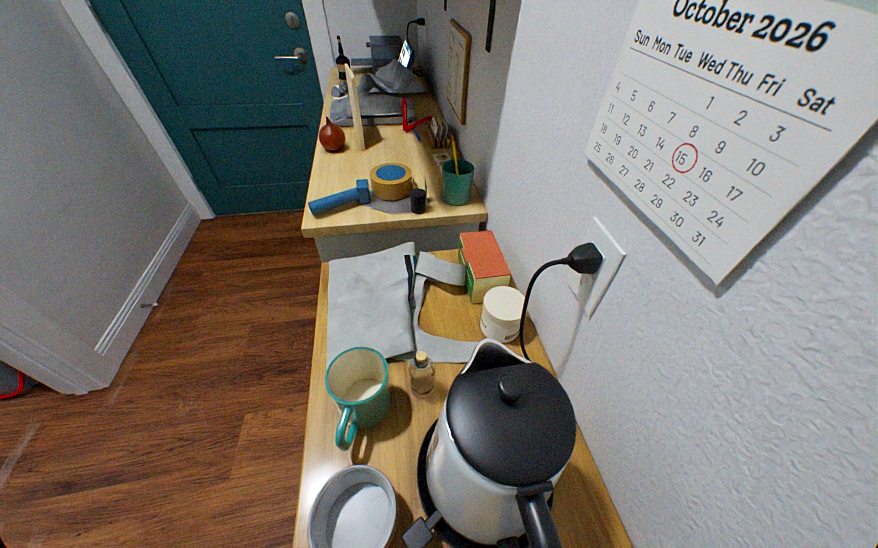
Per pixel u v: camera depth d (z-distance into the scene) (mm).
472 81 867
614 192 376
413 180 864
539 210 567
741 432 264
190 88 1732
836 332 202
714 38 245
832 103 187
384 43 1501
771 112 215
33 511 1122
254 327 1640
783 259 223
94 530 1094
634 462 392
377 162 1011
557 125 480
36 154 1258
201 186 2081
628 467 404
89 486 1175
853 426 199
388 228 826
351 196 822
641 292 351
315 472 451
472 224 879
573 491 445
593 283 426
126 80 1640
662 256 319
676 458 330
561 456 275
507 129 668
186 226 2049
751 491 263
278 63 1720
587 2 389
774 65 211
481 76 791
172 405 1368
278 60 1711
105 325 1451
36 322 1174
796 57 200
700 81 257
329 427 492
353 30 1665
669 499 346
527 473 265
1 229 1119
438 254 762
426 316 640
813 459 221
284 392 1418
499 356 362
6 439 1270
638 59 313
